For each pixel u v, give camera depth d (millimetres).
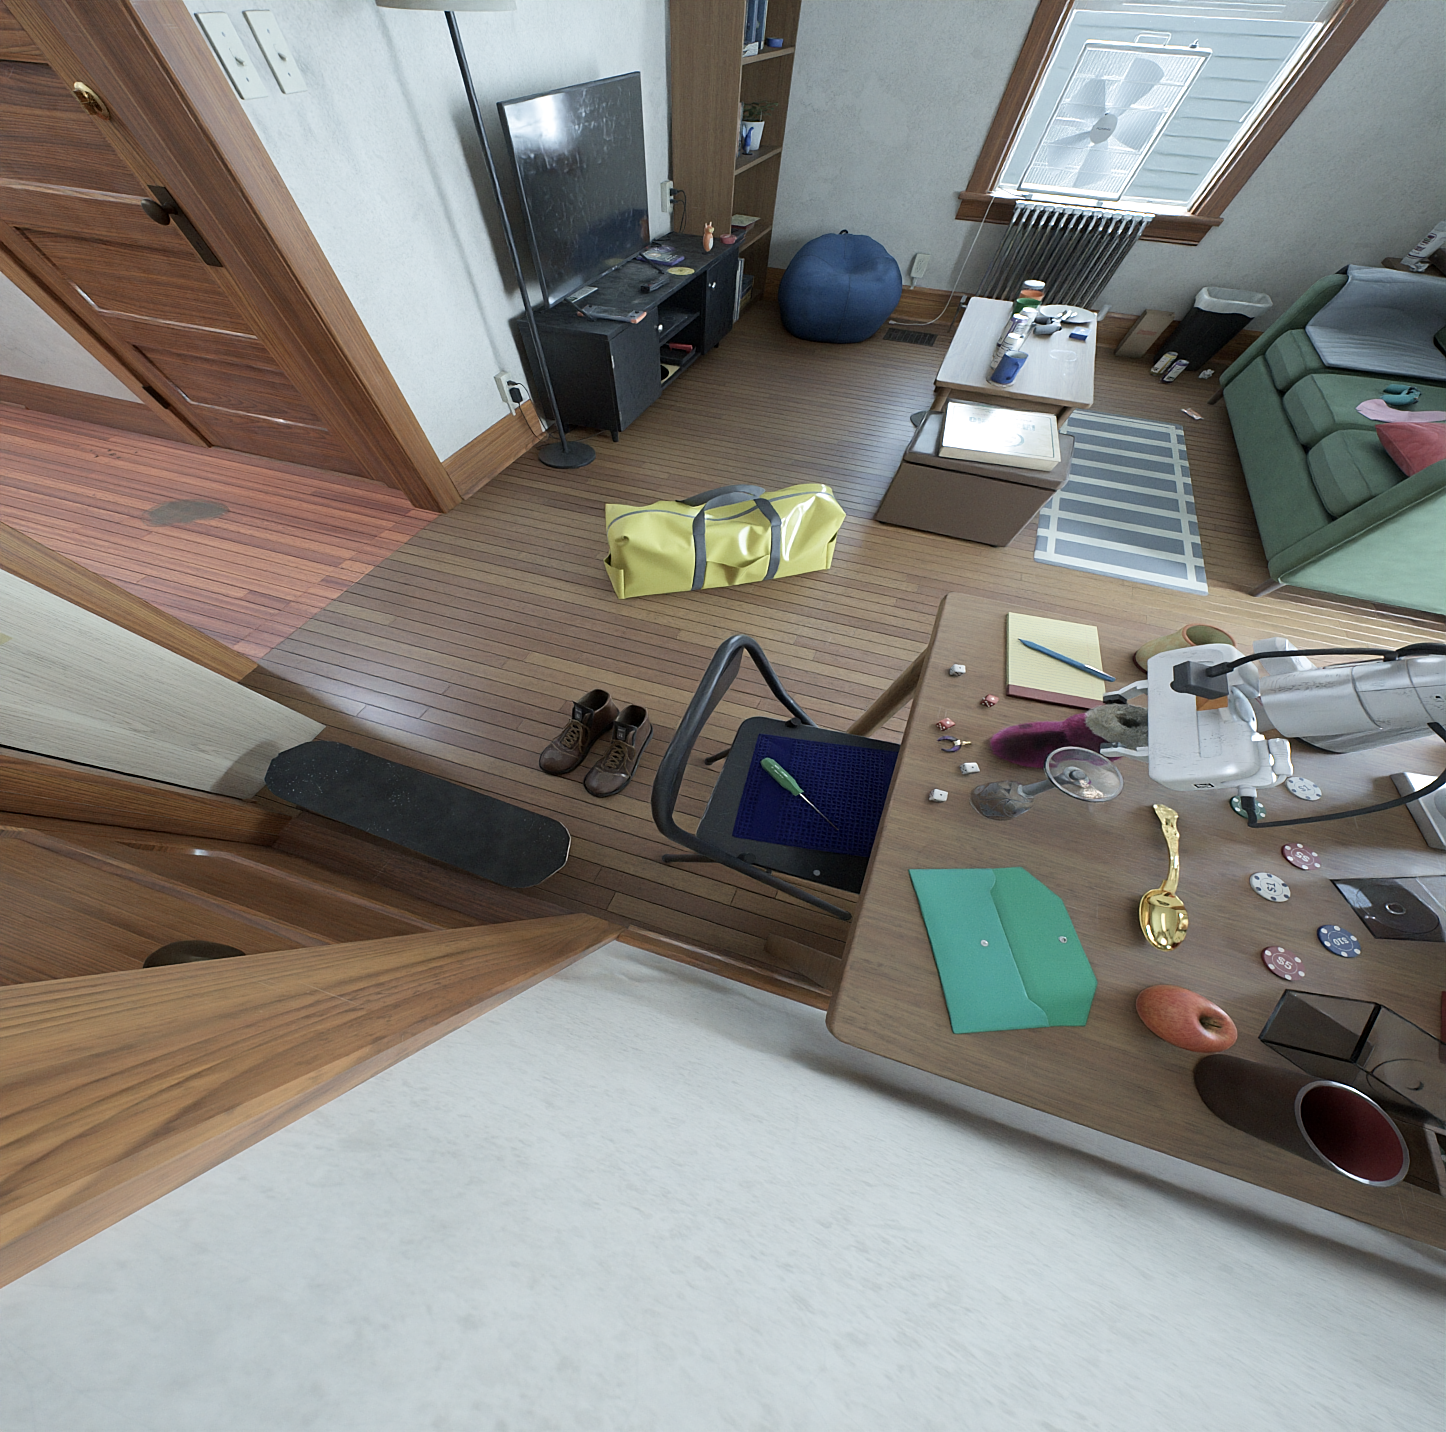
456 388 1808
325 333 1359
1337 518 1648
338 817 1186
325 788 1229
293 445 2033
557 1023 379
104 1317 103
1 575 757
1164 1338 218
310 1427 96
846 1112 386
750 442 2339
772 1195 233
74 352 1896
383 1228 147
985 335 2054
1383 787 633
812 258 2719
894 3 2174
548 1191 186
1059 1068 463
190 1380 98
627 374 2045
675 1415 120
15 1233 101
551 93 1445
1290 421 2009
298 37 1071
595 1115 255
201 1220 131
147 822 949
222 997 219
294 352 1561
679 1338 141
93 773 860
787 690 1550
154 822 961
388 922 892
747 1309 160
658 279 2079
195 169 1069
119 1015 181
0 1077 135
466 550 1872
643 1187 207
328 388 1660
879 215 2806
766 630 1685
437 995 307
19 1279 105
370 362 1476
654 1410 120
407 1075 236
